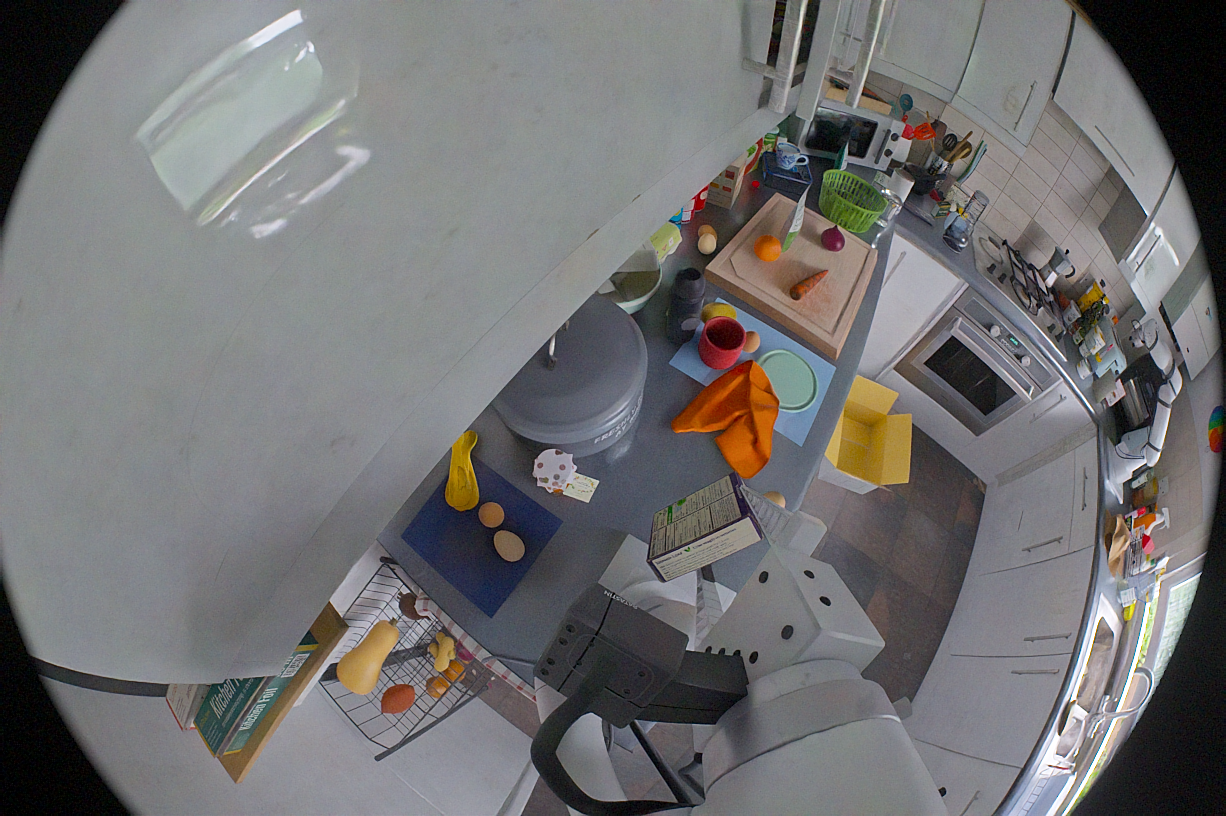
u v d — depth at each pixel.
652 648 0.110
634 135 0.166
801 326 0.733
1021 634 0.622
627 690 0.108
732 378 0.712
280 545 0.113
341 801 0.326
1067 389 0.711
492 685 1.214
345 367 0.110
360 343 0.111
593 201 0.175
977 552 1.217
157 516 0.058
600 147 0.153
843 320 0.733
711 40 0.155
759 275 0.790
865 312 0.783
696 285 0.604
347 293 0.097
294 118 0.052
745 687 0.113
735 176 0.847
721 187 0.897
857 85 0.235
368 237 0.093
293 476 0.109
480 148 0.105
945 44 0.439
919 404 1.430
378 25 0.051
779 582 0.149
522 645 0.531
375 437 0.139
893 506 1.426
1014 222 0.876
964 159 0.893
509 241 0.145
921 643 1.122
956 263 0.878
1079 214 0.529
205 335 0.061
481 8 0.067
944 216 0.992
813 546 0.177
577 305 0.232
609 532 0.608
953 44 0.424
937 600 1.197
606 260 0.229
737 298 0.804
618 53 0.118
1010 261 0.857
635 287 0.807
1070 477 0.718
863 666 0.110
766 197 0.975
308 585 0.142
